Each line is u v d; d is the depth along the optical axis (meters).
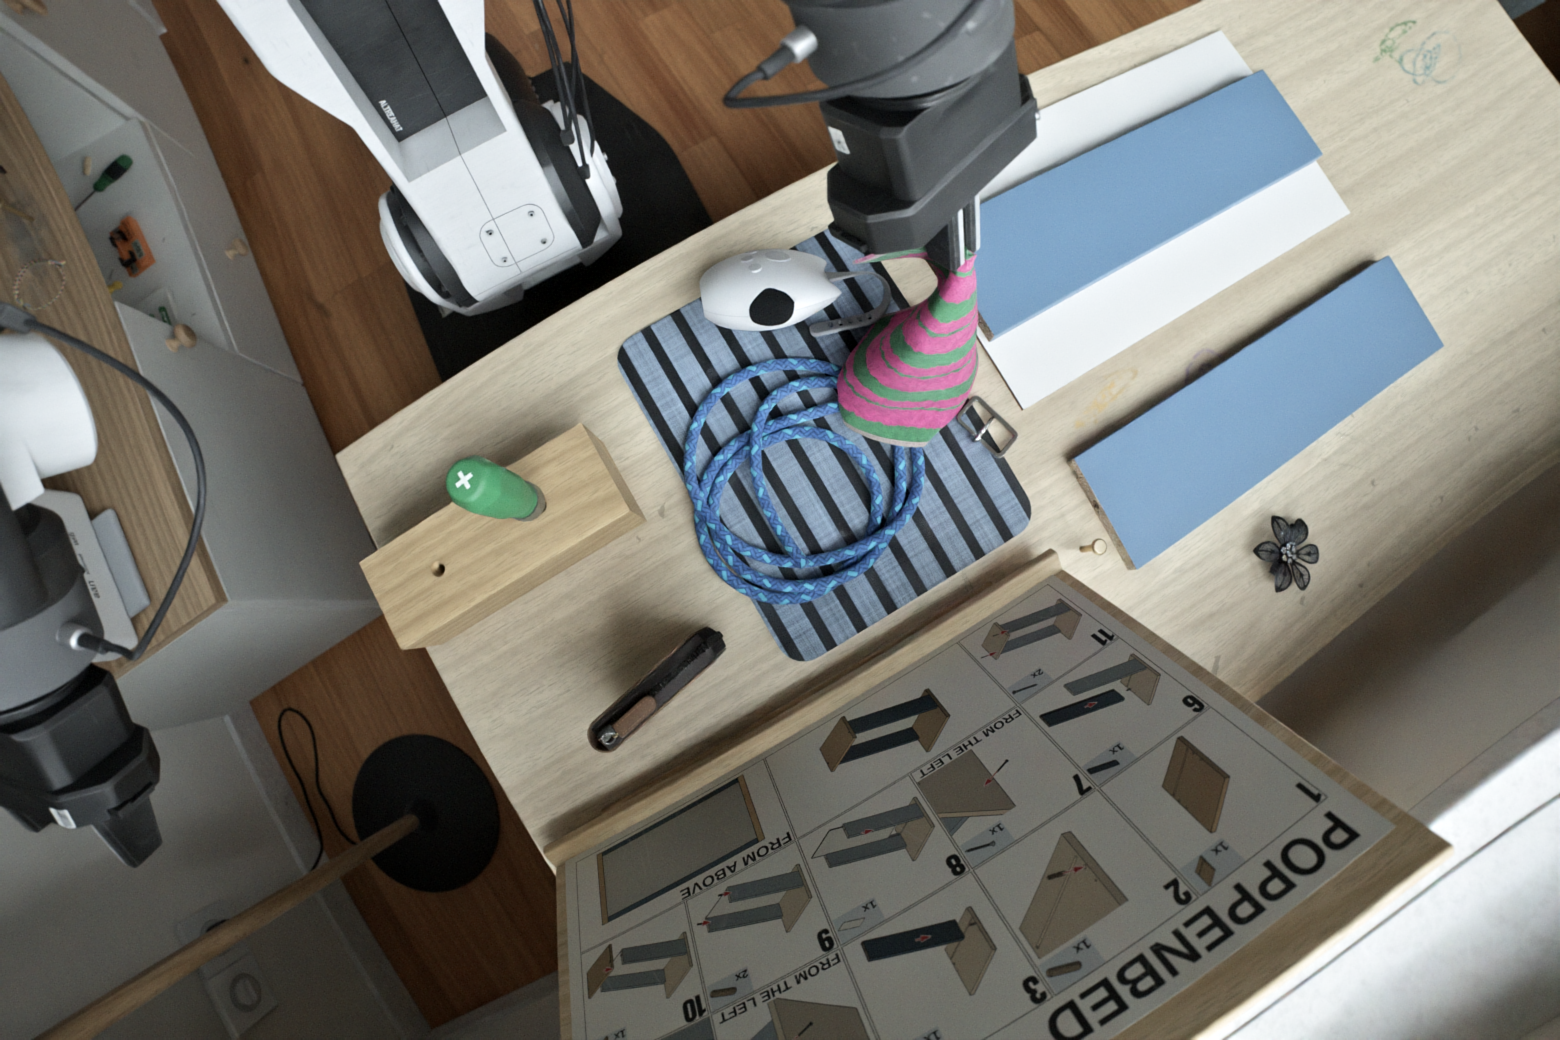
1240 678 0.571
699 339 0.589
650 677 0.454
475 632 0.572
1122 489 0.567
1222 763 0.353
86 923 0.727
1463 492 0.585
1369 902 0.262
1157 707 0.406
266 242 1.242
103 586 0.656
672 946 0.424
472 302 0.637
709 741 0.566
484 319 1.054
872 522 0.569
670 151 1.076
